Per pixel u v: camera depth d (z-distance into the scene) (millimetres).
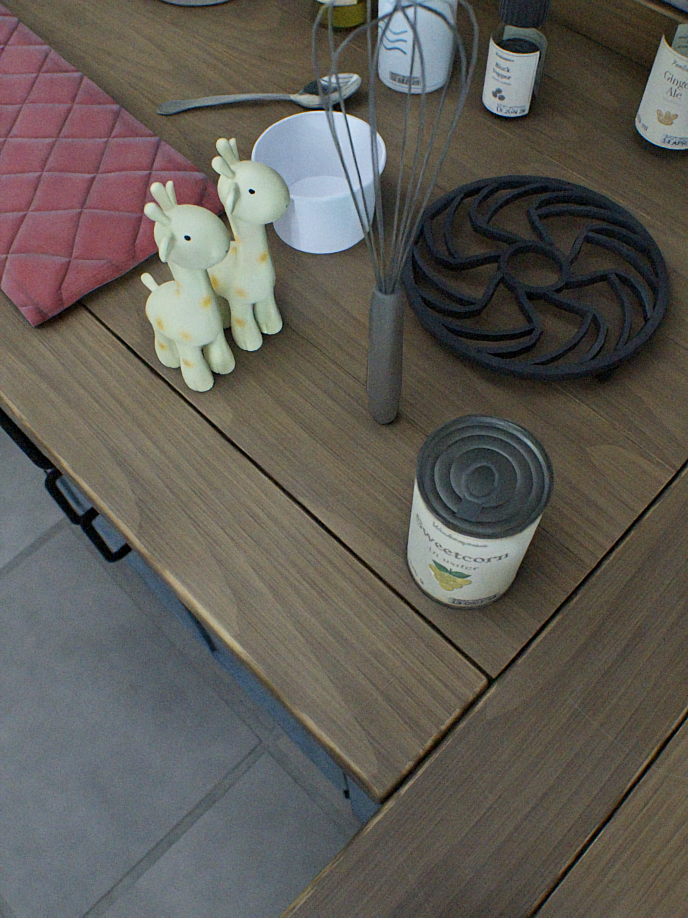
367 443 496
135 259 559
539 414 505
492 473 373
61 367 528
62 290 539
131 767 1279
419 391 515
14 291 537
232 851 1216
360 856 381
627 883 373
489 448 380
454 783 397
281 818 1239
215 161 394
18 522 1501
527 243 548
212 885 1192
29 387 521
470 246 577
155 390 518
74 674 1356
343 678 424
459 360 527
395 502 475
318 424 503
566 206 566
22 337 542
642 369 521
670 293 554
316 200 519
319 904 370
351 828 1232
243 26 721
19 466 1561
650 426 500
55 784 1266
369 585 450
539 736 408
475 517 361
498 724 411
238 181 408
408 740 408
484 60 690
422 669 426
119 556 852
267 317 525
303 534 466
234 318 510
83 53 706
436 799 393
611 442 494
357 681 423
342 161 310
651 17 646
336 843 1220
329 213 536
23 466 1561
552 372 494
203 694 1337
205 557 460
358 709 416
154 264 573
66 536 1484
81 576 1444
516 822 387
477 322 542
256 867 1204
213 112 658
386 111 655
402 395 513
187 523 470
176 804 1250
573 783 396
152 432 502
